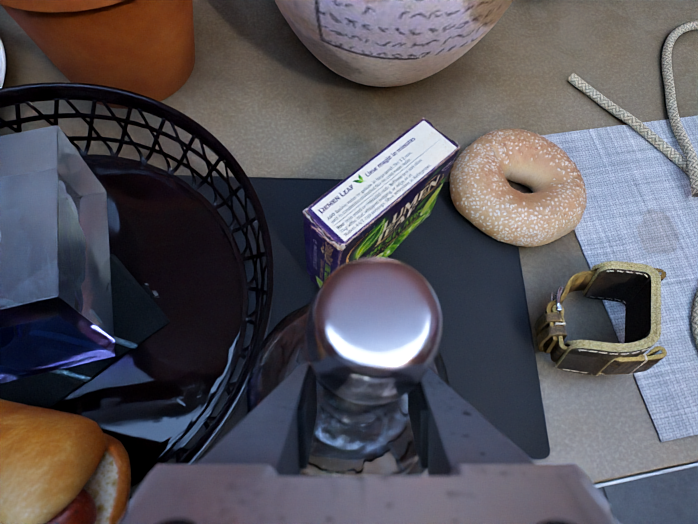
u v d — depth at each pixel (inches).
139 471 10.17
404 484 2.65
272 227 12.59
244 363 10.68
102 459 7.97
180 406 10.70
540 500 2.50
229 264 12.02
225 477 2.75
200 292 11.71
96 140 12.87
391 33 10.71
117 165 12.97
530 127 14.44
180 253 12.08
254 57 14.99
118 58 12.06
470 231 12.81
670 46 15.63
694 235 13.21
